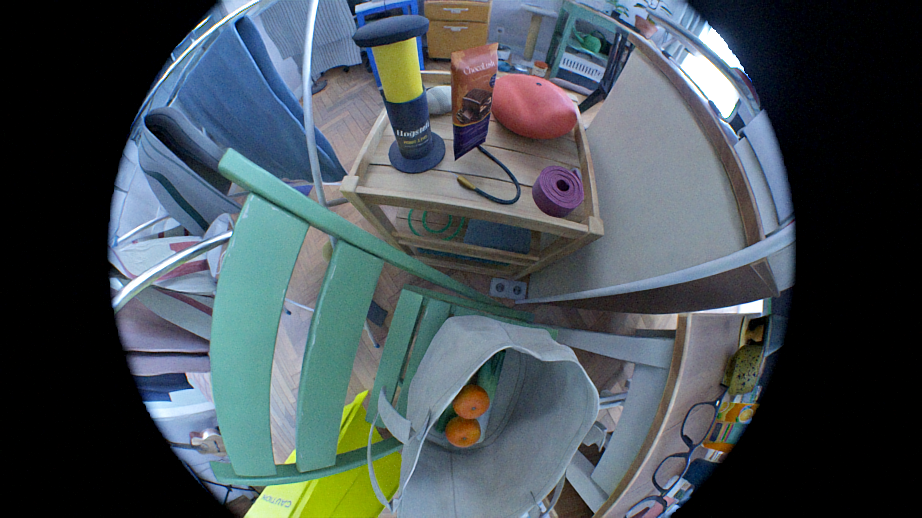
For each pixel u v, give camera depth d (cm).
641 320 79.5
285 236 15.9
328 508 15.7
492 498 16.0
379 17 87.0
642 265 22.8
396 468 49.2
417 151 32.1
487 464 24.9
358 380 75.9
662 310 48.2
